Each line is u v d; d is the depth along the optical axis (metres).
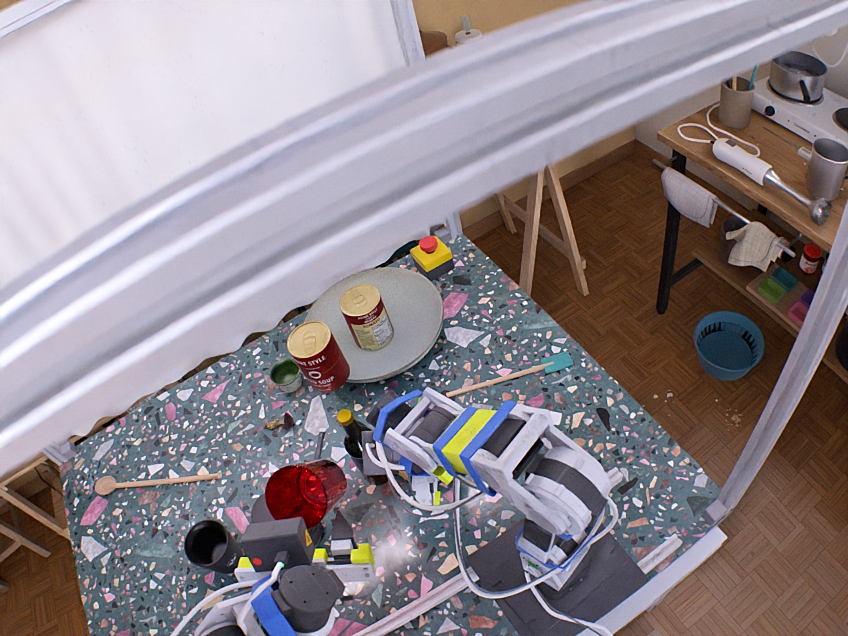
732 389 1.775
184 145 0.957
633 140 2.639
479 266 1.307
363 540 0.939
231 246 0.118
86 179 0.899
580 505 0.529
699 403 1.773
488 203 2.418
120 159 0.900
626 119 0.156
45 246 0.920
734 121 1.446
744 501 1.522
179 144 0.948
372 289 1.131
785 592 1.306
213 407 1.188
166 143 0.934
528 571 0.763
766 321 1.913
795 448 1.580
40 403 0.117
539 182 1.674
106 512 1.055
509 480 0.541
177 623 0.877
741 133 1.445
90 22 0.741
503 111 0.133
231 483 1.057
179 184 0.128
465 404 1.080
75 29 0.734
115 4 0.741
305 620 0.498
